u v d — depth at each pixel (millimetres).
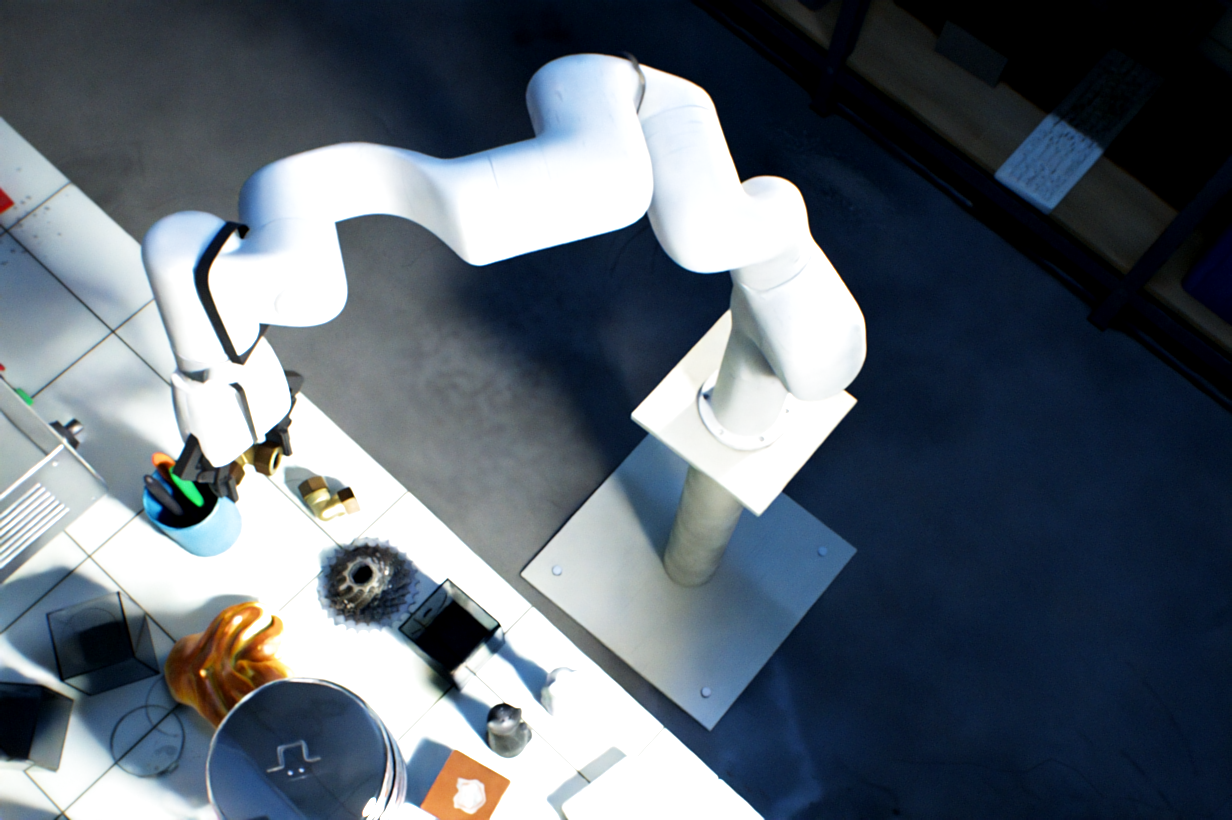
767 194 1005
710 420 1522
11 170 1421
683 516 1876
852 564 2208
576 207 902
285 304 890
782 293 1127
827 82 2428
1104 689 2156
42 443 1136
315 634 1262
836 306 1119
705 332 2344
